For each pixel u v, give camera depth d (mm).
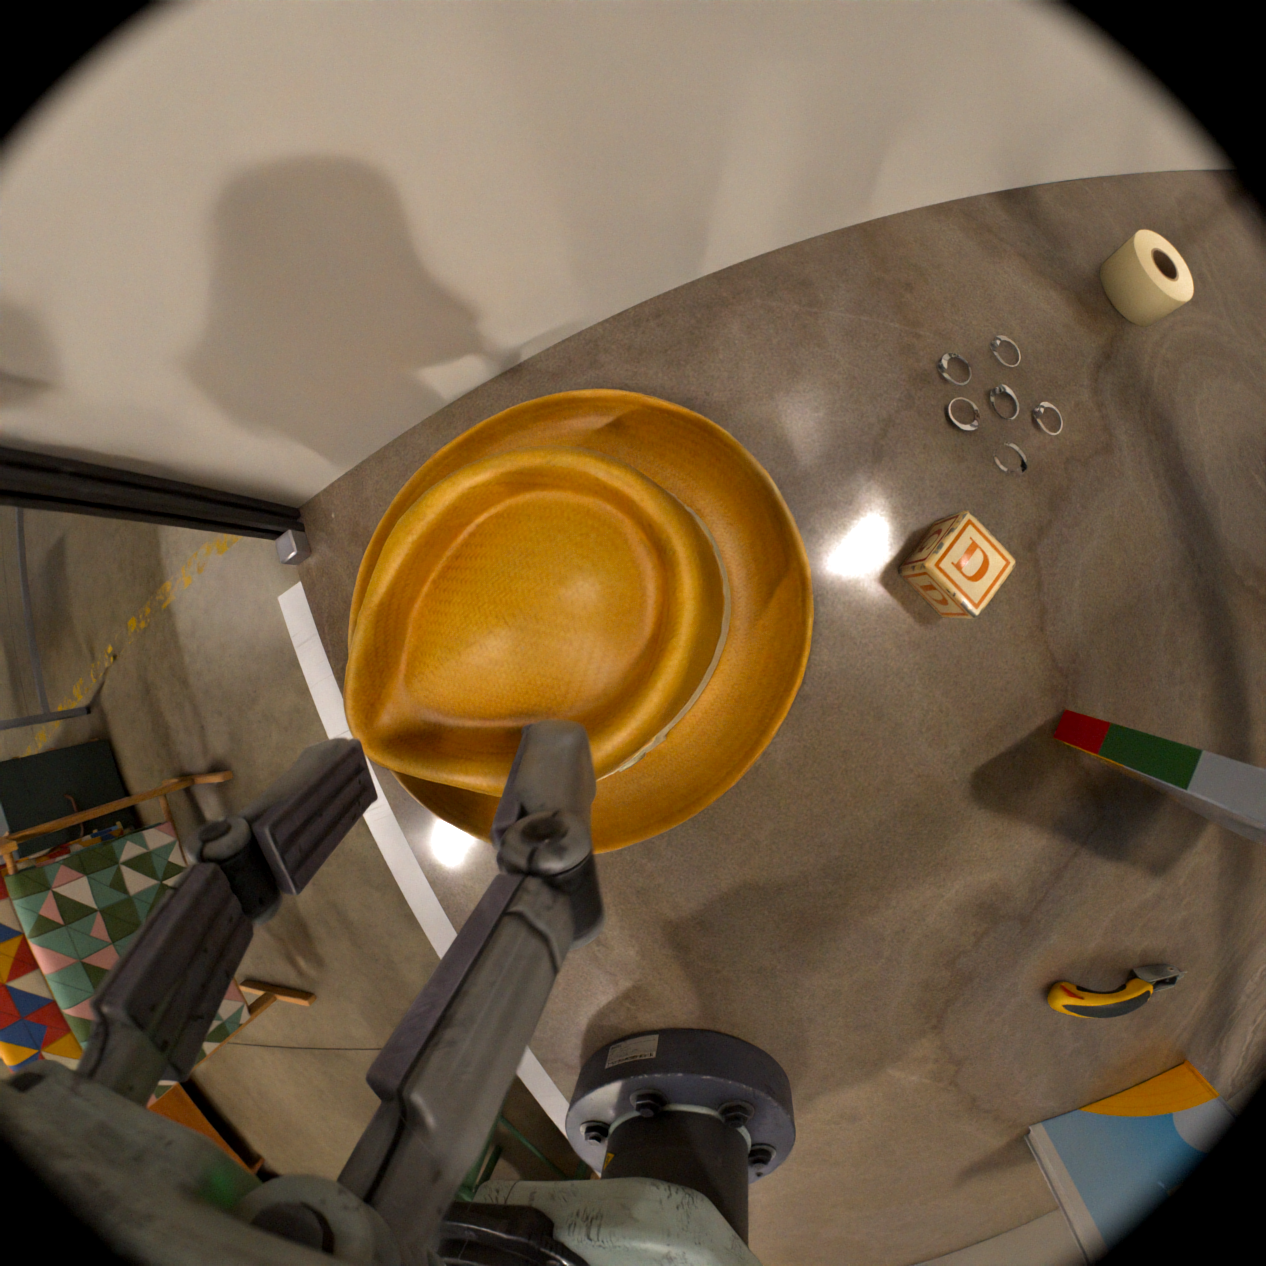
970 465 255
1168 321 207
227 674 1251
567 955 319
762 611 281
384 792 336
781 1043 295
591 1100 275
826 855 284
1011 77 122
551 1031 327
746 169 189
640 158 168
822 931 287
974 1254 250
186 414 190
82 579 1417
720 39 111
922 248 247
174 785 1181
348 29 72
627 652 202
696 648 194
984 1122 265
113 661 1384
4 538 1624
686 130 157
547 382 299
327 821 86
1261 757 208
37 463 140
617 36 104
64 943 644
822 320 265
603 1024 318
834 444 270
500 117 127
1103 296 220
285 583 1189
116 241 93
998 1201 259
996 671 259
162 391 168
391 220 155
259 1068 1416
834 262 260
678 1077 262
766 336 273
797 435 274
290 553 320
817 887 286
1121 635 239
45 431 136
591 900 63
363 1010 1249
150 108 61
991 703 261
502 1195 164
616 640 200
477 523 211
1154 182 186
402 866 342
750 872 294
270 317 170
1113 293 212
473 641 201
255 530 300
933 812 271
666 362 285
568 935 57
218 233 117
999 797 262
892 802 276
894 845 276
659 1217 139
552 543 198
